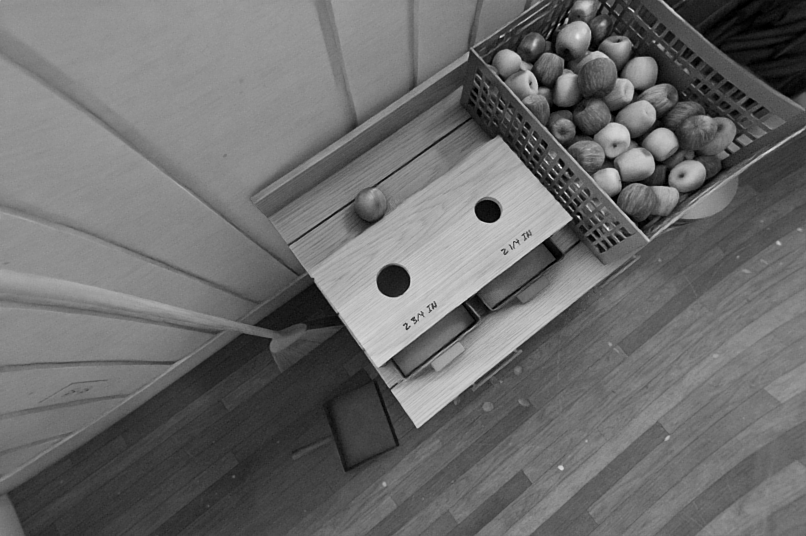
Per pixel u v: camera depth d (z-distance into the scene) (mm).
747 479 1540
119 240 820
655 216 1000
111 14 505
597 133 934
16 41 506
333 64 795
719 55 879
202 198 871
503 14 1004
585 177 825
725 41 1559
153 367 1403
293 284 1558
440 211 861
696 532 1501
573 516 1504
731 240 1737
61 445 1448
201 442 1561
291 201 1005
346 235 991
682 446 1558
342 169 1030
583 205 890
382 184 1021
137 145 669
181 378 1614
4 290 439
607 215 897
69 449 1523
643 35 1829
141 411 1587
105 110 596
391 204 1009
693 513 1512
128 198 727
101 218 728
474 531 1493
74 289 497
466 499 1516
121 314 1041
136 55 548
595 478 1532
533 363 1624
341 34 728
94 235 771
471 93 1001
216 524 1501
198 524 1502
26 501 1535
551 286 962
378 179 1024
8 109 535
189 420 1579
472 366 921
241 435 1567
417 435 1565
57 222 705
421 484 1527
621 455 1549
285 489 1524
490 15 972
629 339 1645
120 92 572
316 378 1612
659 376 1613
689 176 901
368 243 845
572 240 987
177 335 1314
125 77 561
